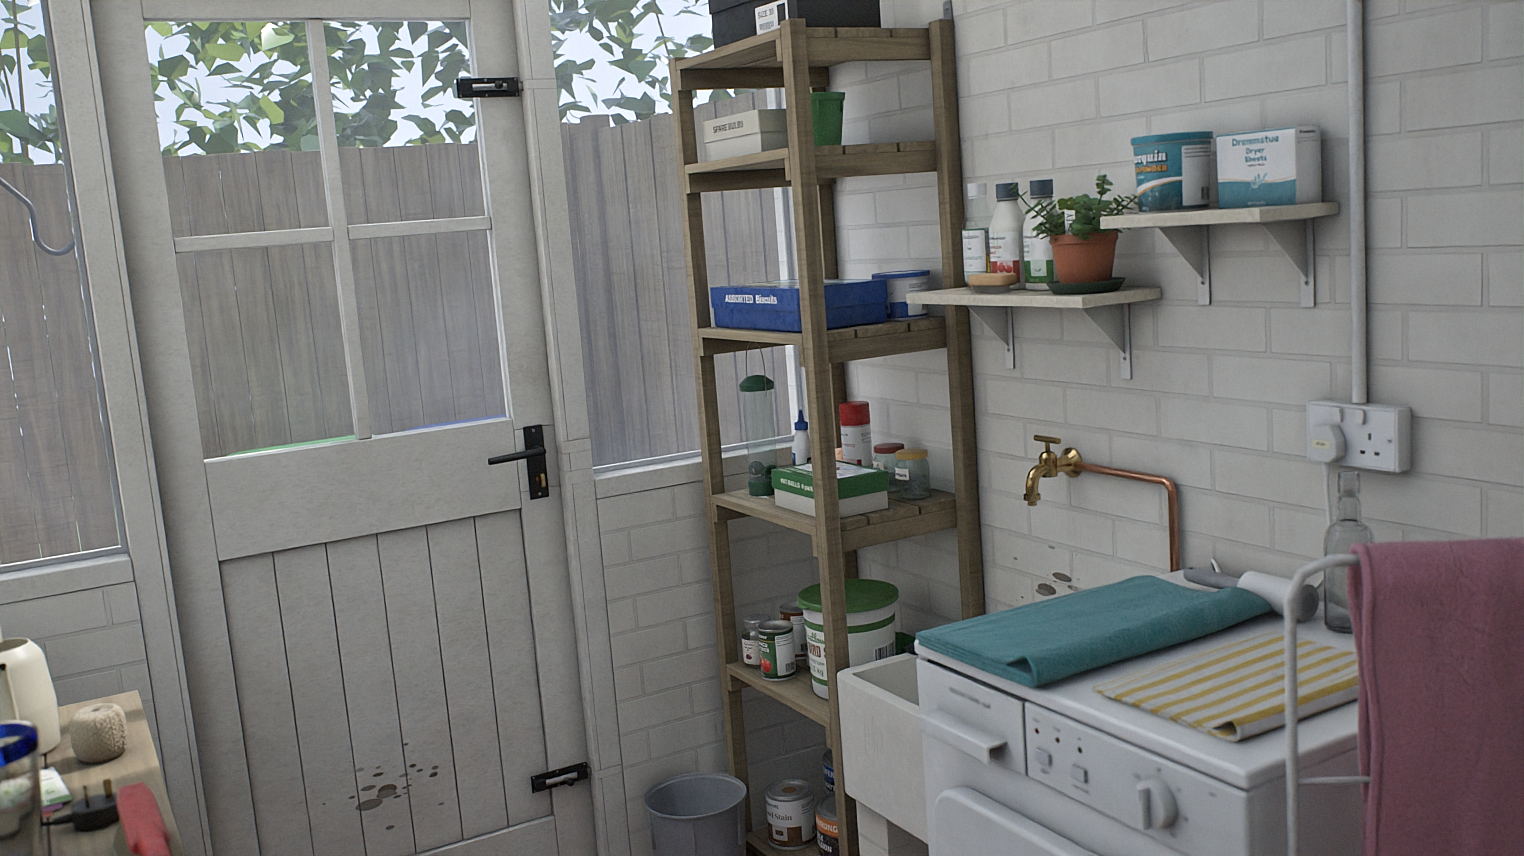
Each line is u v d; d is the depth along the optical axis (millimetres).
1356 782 1364
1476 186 1657
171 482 2460
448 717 2777
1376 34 1748
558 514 2833
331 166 2550
